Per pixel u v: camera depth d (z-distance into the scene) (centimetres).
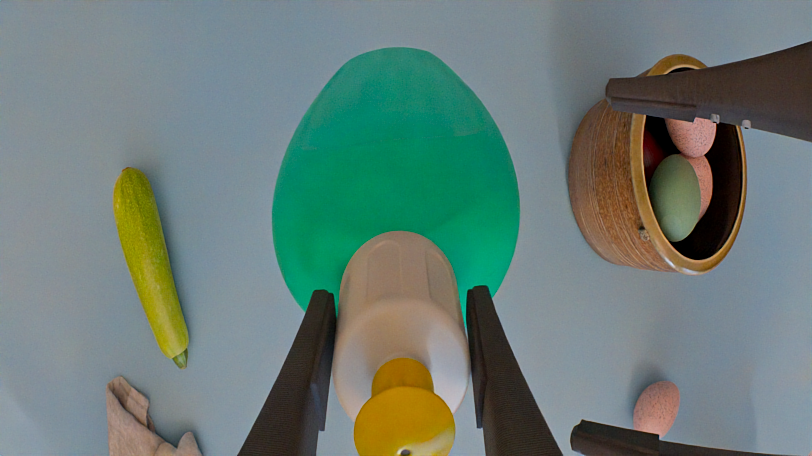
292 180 13.2
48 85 51.9
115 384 50.9
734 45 55.5
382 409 7.1
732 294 54.6
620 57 54.6
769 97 7.2
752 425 54.5
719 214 40.5
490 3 54.1
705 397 54.2
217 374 52.2
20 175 51.5
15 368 50.7
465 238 10.5
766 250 55.0
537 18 54.3
